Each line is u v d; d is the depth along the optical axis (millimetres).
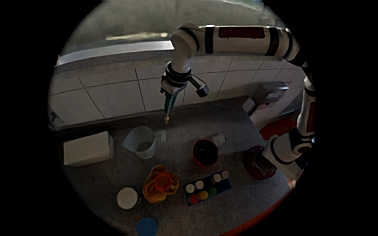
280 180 533
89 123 531
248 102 840
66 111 447
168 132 654
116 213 407
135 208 430
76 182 448
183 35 209
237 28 195
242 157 602
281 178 539
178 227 404
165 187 400
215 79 561
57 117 448
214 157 541
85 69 386
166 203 454
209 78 545
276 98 714
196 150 583
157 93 528
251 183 524
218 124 717
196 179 523
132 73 417
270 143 457
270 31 175
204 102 681
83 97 427
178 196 475
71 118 486
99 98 456
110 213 403
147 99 539
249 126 728
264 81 688
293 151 364
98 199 427
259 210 448
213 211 447
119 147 577
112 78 408
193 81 295
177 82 294
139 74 429
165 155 577
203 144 579
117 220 391
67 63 355
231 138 666
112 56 398
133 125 636
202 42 220
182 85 305
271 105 995
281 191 497
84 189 439
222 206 460
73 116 482
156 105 589
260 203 467
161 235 379
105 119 554
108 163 524
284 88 649
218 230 401
